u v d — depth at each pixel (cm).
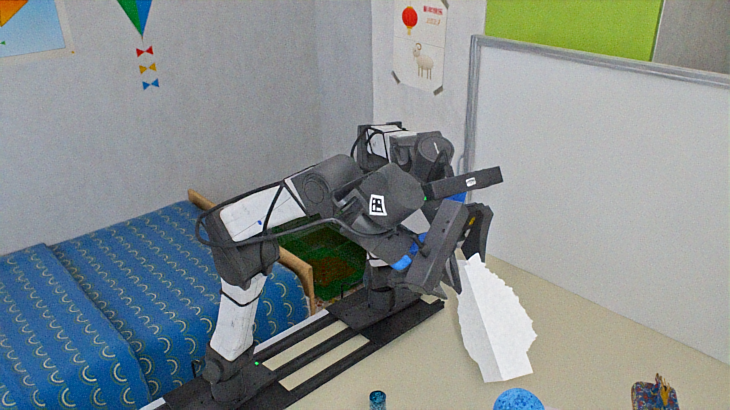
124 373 179.9
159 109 263.9
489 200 164.7
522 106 146.9
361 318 140.3
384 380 127.1
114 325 197.9
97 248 243.0
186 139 277.4
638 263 137.3
